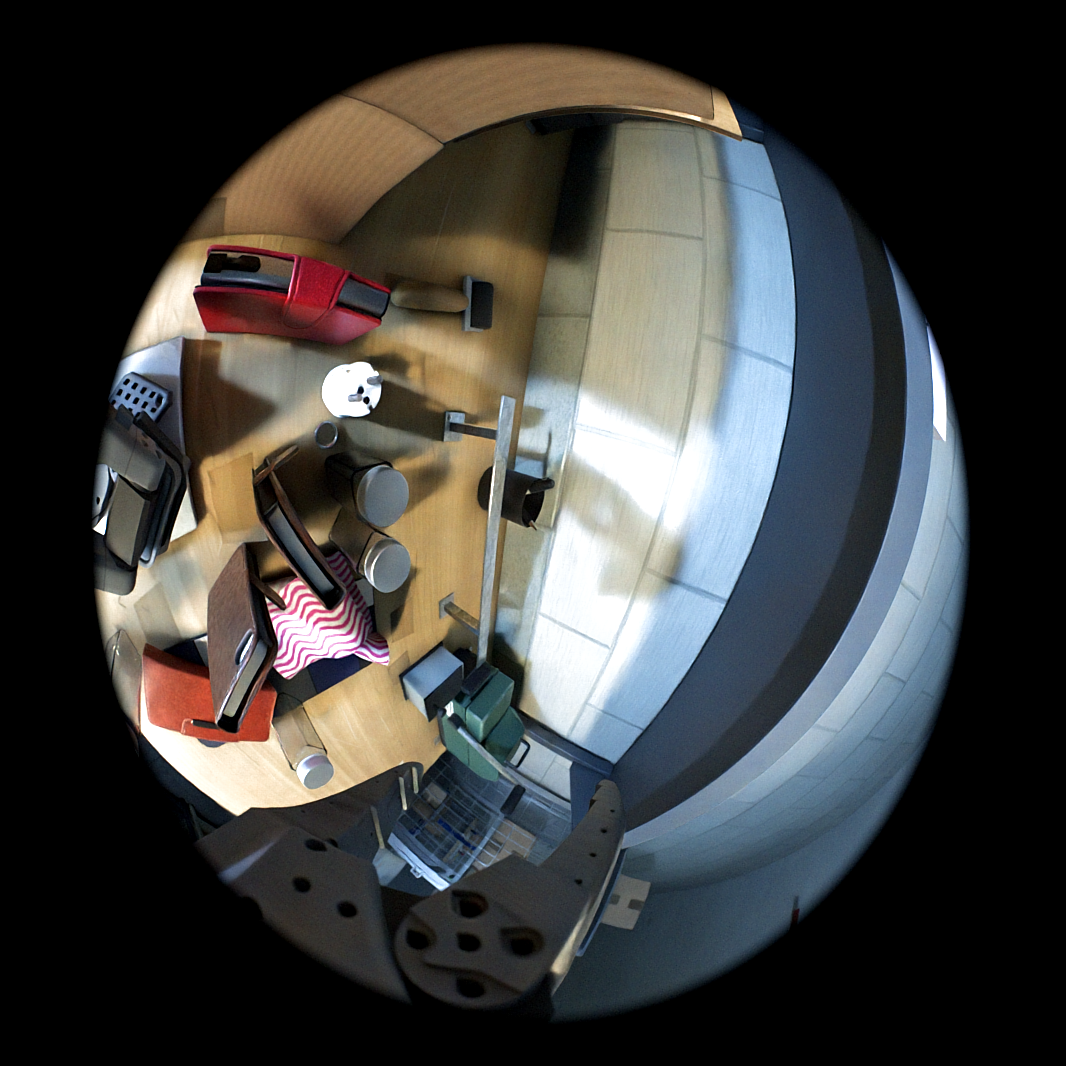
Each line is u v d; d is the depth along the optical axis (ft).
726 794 0.511
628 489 1.428
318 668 0.752
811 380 0.561
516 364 1.384
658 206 0.744
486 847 2.111
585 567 1.698
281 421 0.470
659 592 1.473
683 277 0.892
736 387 0.959
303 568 0.338
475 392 1.183
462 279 0.815
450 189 0.495
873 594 0.211
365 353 0.635
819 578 0.469
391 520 0.621
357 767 1.014
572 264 1.166
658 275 0.959
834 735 0.737
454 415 1.106
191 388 0.167
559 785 2.660
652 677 1.626
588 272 1.143
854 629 0.252
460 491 1.339
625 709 1.815
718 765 0.609
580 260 1.133
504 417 0.964
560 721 2.241
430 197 0.466
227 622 0.268
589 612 1.768
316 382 0.528
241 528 0.425
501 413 0.940
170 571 0.190
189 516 0.240
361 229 0.373
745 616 0.946
